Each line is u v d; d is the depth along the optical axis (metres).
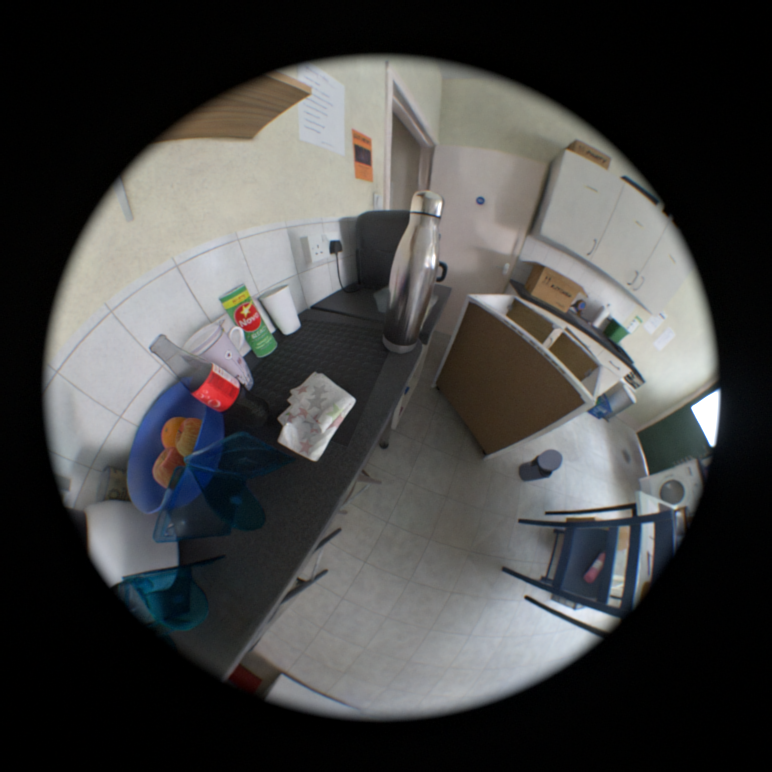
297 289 0.433
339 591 0.517
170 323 0.161
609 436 0.963
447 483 0.949
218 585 0.073
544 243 0.736
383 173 0.395
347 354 0.350
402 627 0.359
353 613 0.424
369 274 0.527
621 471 0.658
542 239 0.687
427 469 1.014
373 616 0.415
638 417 0.808
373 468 1.022
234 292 0.219
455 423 1.223
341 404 0.247
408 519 0.818
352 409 0.268
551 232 0.529
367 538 0.745
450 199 0.806
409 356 0.353
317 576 0.490
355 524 0.796
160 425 0.161
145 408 0.143
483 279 1.245
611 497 0.553
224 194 0.115
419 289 0.223
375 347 0.365
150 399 0.152
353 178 0.323
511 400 0.702
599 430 1.041
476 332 0.783
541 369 0.505
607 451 0.860
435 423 1.226
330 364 0.331
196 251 0.143
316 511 0.174
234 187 0.119
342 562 0.641
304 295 0.470
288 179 0.191
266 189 0.174
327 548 0.689
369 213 0.353
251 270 0.275
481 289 1.330
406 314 0.263
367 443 0.237
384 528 0.785
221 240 0.174
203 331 0.192
